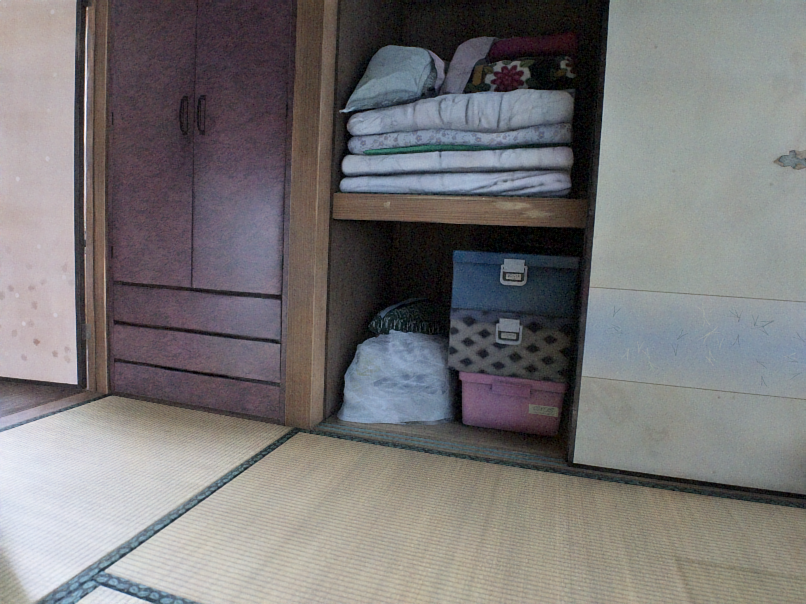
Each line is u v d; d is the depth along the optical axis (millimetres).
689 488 1426
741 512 1295
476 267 1789
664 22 1364
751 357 1374
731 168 1350
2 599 854
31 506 1161
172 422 1754
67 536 1058
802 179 1303
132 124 1888
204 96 1785
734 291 1373
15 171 1954
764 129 1318
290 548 1074
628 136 1417
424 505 1285
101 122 1910
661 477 1467
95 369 2013
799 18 1270
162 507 1204
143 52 1848
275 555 1047
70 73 1888
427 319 2093
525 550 1106
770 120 1312
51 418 1716
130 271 1948
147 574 958
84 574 941
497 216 1618
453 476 1456
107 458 1444
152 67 1842
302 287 1723
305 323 1731
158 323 1930
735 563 1071
